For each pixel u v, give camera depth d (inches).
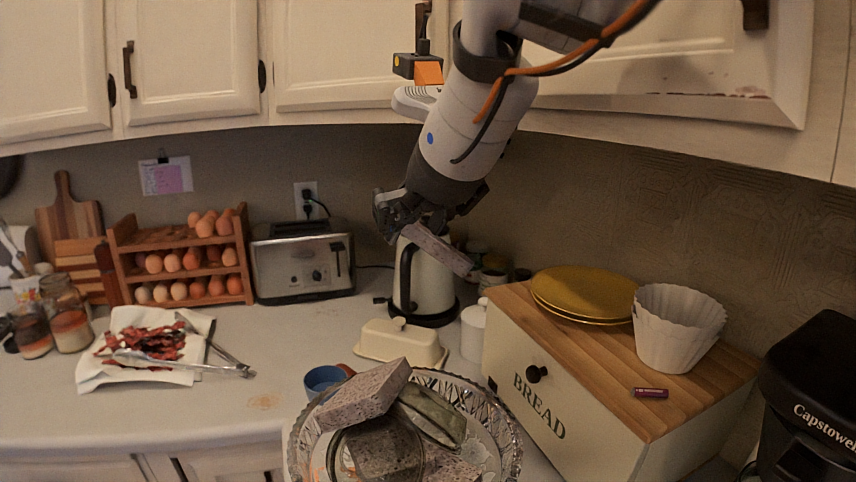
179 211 39.46
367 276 45.33
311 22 24.37
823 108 5.56
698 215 19.80
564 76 12.60
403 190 15.61
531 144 36.03
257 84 27.69
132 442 19.70
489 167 13.26
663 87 8.80
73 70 22.42
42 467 18.50
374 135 44.25
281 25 25.25
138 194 37.36
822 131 5.66
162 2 23.36
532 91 10.56
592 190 28.73
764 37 5.95
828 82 5.35
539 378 18.79
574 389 17.07
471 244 42.41
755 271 16.43
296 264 37.13
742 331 17.20
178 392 24.45
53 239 33.80
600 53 10.96
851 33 4.66
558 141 32.06
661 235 22.66
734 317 17.71
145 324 31.17
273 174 41.87
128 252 32.29
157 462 21.80
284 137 41.08
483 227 47.70
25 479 18.14
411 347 28.21
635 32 9.59
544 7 7.35
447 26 20.62
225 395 24.75
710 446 16.27
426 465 12.47
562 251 33.17
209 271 35.50
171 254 34.78
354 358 29.95
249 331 33.14
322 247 37.49
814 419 6.82
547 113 15.11
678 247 21.40
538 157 35.20
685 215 20.71
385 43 22.40
